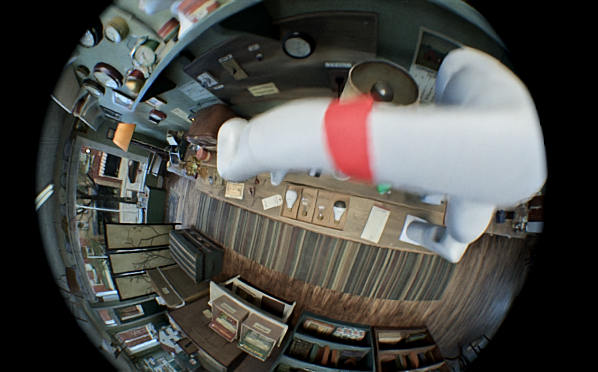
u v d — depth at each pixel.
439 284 0.800
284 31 0.254
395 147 0.057
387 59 0.261
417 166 0.054
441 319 0.578
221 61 0.389
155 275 1.197
